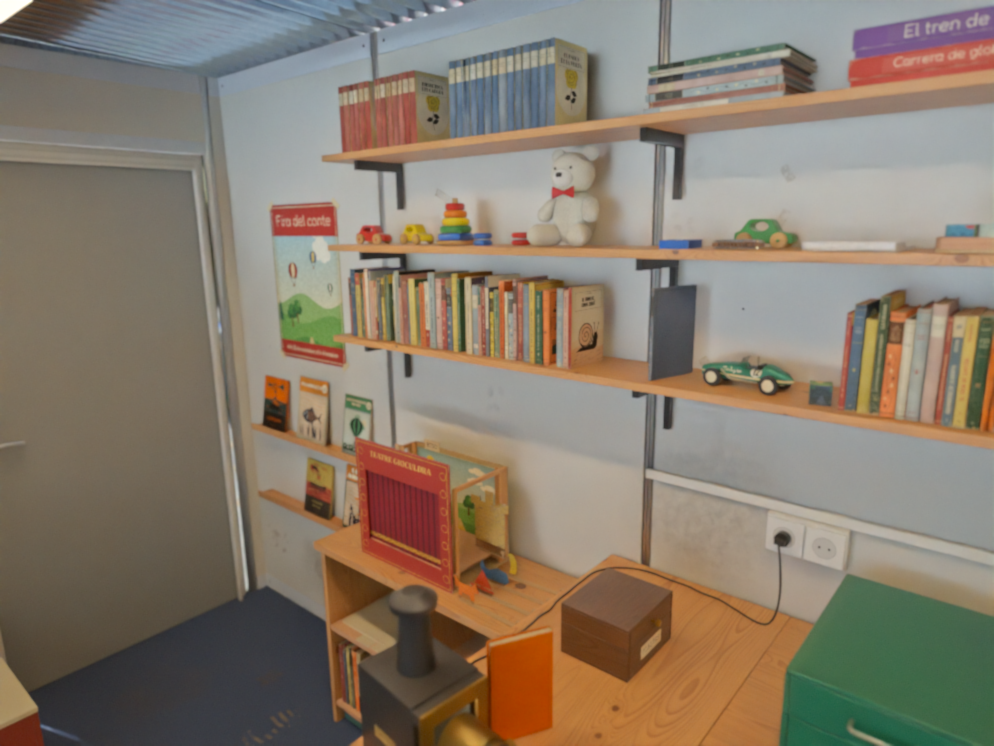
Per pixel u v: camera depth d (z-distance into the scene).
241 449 3.176
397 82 1.901
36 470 2.532
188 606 3.071
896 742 1.011
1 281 2.373
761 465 1.611
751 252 1.304
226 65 2.722
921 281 1.334
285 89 2.574
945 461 1.361
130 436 2.779
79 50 2.519
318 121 2.478
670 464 1.771
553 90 1.567
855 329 1.233
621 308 1.786
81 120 2.500
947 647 1.153
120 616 2.842
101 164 2.541
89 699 2.578
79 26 2.249
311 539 3.027
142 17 2.125
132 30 2.247
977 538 1.348
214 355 2.983
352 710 2.373
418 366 2.353
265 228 2.831
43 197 2.438
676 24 1.561
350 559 2.162
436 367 2.294
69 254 2.524
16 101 2.342
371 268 2.208
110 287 2.647
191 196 2.844
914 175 1.311
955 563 1.381
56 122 2.440
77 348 2.586
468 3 1.937
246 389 3.156
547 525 2.090
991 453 1.308
